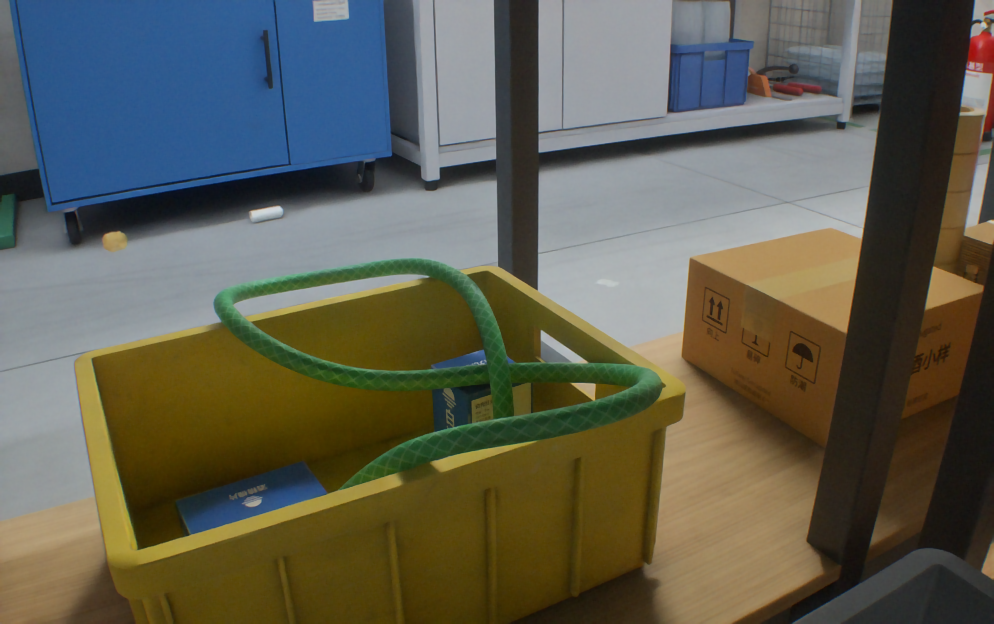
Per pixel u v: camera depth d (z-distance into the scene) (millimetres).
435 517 528
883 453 623
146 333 1472
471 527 546
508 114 976
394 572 519
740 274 898
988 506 532
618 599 632
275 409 751
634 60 2452
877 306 573
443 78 2177
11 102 2244
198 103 1913
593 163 2542
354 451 804
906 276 551
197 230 2019
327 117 2083
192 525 605
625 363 635
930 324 817
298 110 2039
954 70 500
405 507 497
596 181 2349
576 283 1651
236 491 645
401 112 2426
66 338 1459
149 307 1582
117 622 608
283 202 2221
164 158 1920
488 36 2195
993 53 2746
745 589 636
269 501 633
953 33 487
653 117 2564
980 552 557
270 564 478
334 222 2045
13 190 2323
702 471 786
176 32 1828
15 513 984
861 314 587
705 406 896
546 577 602
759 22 3506
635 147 2738
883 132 536
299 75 2008
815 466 786
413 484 494
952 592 404
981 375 507
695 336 970
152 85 1845
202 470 736
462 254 1815
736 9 3352
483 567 566
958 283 867
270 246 1893
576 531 590
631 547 638
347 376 650
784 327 832
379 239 1919
